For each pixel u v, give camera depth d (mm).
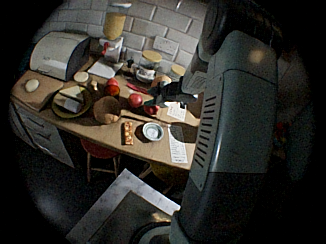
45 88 608
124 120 685
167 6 657
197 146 173
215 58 156
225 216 121
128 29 789
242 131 121
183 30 755
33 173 1005
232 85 123
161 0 633
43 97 574
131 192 356
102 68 845
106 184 1277
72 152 977
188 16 688
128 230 289
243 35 121
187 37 783
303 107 913
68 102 568
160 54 894
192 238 122
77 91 618
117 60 901
